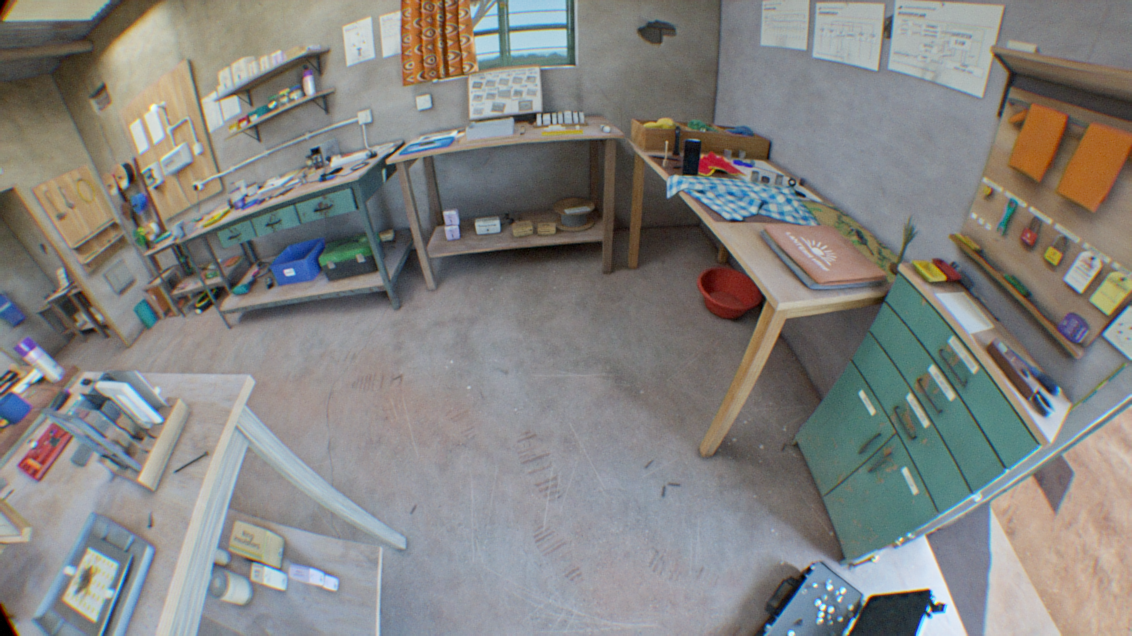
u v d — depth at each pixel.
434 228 2.397
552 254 2.345
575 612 0.803
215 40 0.963
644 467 1.216
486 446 1.289
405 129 1.894
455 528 1.018
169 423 0.278
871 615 0.497
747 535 0.960
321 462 1.147
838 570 0.761
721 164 1.387
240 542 0.562
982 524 0.619
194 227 1.300
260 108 1.315
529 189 2.320
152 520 0.172
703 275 1.925
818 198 1.209
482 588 0.855
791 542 0.902
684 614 0.770
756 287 1.828
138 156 1.113
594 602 0.830
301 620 0.501
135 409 0.245
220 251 2.035
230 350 1.617
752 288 1.860
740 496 1.084
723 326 1.790
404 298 2.018
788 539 0.914
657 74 1.876
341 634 0.512
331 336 1.755
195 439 0.301
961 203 0.556
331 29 1.299
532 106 1.828
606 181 1.778
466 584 0.860
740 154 1.536
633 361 1.625
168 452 0.259
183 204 1.589
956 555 0.585
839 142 1.063
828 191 1.212
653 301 1.956
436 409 1.416
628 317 1.858
